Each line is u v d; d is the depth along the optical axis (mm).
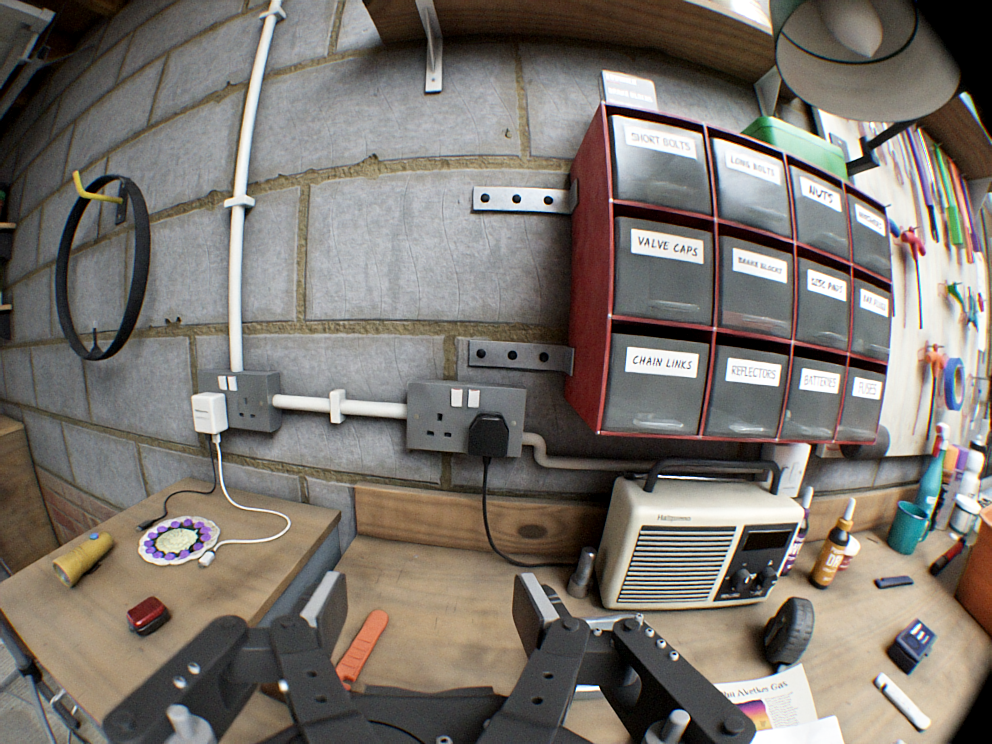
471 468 491
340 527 555
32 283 653
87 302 594
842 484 364
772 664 202
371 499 505
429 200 429
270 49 410
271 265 488
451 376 471
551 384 448
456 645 320
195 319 533
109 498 707
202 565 359
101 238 553
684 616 316
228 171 470
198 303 526
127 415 621
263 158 455
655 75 321
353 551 481
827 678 144
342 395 490
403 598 392
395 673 283
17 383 771
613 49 324
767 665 204
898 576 188
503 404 428
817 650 185
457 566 456
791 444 359
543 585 126
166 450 609
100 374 621
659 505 318
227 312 518
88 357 520
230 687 76
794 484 361
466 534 488
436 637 332
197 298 525
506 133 390
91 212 549
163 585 315
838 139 220
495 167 404
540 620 97
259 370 526
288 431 537
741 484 342
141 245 453
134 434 626
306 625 91
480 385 436
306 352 504
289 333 503
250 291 503
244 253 492
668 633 297
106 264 561
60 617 211
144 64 450
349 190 444
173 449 604
